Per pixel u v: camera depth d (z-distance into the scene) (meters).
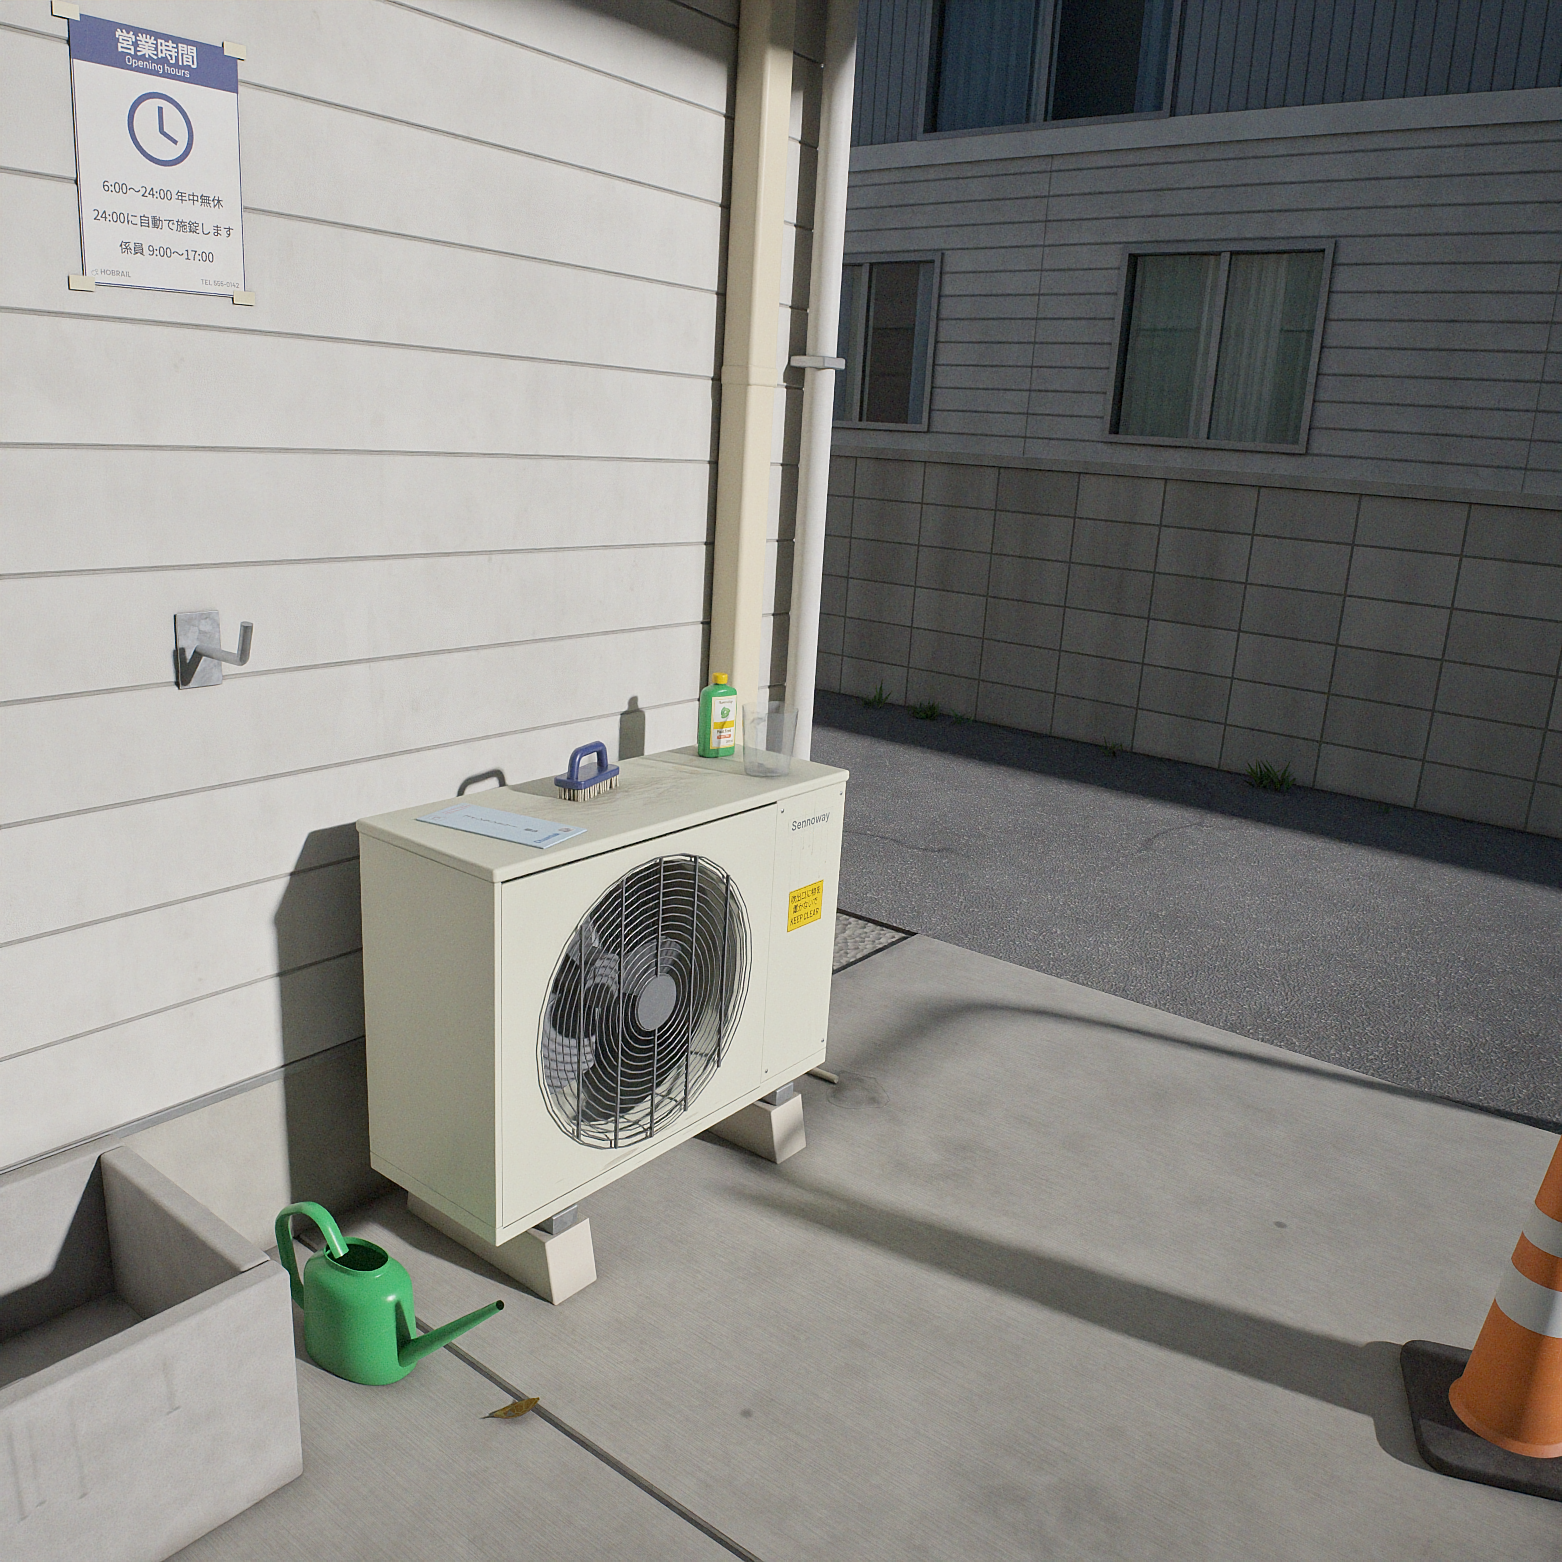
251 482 1.710
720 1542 1.507
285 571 1.778
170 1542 1.416
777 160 2.277
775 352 2.383
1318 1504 1.597
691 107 2.192
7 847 1.554
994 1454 1.661
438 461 1.940
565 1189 1.914
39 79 1.401
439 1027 1.812
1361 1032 3.001
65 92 1.425
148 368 1.570
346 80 1.691
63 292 1.472
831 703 6.450
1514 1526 1.568
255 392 1.687
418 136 1.794
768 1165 2.312
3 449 1.459
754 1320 1.898
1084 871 4.069
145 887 1.709
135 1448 1.357
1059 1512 1.570
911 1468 1.631
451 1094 1.823
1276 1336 1.917
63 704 1.574
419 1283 1.932
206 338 1.619
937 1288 1.994
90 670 1.592
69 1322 1.669
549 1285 1.901
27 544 1.501
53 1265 1.663
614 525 2.258
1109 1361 1.848
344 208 1.730
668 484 2.343
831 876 2.316
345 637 1.876
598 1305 1.910
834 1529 1.529
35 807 1.572
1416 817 4.945
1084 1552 1.512
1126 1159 2.395
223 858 1.792
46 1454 1.275
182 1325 1.378
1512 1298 1.674
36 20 1.384
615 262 2.132
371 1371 1.707
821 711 6.245
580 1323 1.868
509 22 1.870
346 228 1.743
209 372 1.632
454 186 1.858
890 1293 1.977
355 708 1.915
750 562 2.452
